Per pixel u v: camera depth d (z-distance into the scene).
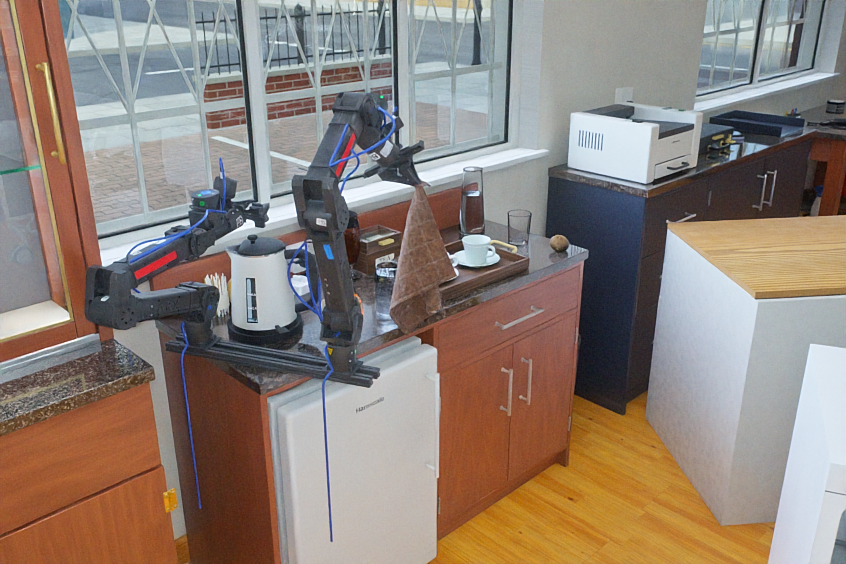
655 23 3.327
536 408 2.571
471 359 2.263
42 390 1.522
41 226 1.793
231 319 1.998
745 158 3.223
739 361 2.352
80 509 1.599
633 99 3.367
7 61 1.659
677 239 2.730
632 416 3.113
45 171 1.543
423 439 2.141
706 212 3.141
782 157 3.502
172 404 2.139
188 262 2.070
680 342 2.747
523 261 2.333
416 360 2.036
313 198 1.562
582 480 2.740
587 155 2.966
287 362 1.789
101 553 1.660
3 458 1.463
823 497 1.470
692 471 2.705
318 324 2.017
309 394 1.866
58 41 1.488
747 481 2.467
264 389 1.754
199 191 1.819
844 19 4.664
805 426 1.783
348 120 1.608
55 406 1.487
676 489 2.694
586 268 3.051
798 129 3.638
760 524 2.532
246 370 1.798
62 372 1.586
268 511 1.888
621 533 2.492
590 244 3.008
